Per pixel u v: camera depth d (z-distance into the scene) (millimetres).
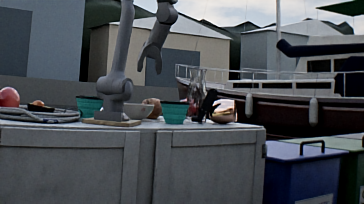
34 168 1026
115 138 1131
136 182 1135
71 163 1071
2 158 997
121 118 1223
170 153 1197
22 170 1012
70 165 1069
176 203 1184
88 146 1093
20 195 998
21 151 1020
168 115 1392
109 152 1122
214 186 1252
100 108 1445
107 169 1111
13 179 998
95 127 1130
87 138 1096
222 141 1285
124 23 1351
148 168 1177
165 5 1550
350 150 1557
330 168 1477
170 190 1183
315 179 1433
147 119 1544
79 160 1082
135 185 1132
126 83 1258
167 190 1172
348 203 1531
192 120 1453
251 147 1341
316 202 1421
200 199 1222
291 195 1369
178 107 1381
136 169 1141
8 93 1298
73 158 1076
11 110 1143
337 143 1783
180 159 1215
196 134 1247
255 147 1345
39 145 1038
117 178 1119
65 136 1071
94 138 1105
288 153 1499
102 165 1107
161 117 1694
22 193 1001
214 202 1242
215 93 1451
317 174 1440
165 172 1179
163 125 1315
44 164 1039
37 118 1122
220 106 1446
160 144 1187
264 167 1347
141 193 1154
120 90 1244
